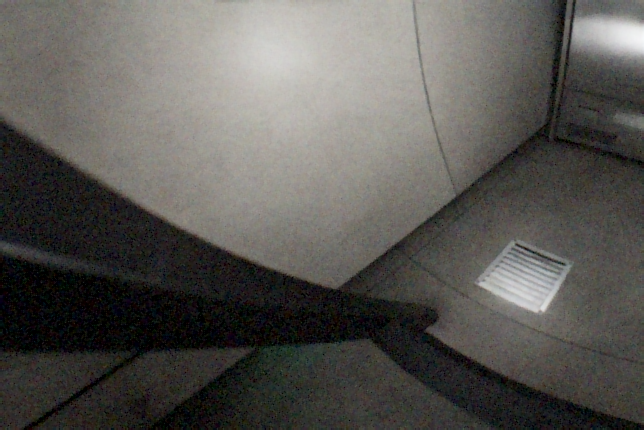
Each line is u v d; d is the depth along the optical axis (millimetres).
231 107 87
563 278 355
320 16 126
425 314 212
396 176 292
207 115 69
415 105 281
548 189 618
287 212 148
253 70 96
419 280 327
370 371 115
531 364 174
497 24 352
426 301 283
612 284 332
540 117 739
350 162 217
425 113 303
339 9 137
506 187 621
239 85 89
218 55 65
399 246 400
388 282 307
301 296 65
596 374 145
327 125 179
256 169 116
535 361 179
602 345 202
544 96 695
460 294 310
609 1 447
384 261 354
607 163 742
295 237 155
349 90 189
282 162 141
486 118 454
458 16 271
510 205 555
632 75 540
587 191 611
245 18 71
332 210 204
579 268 377
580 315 270
